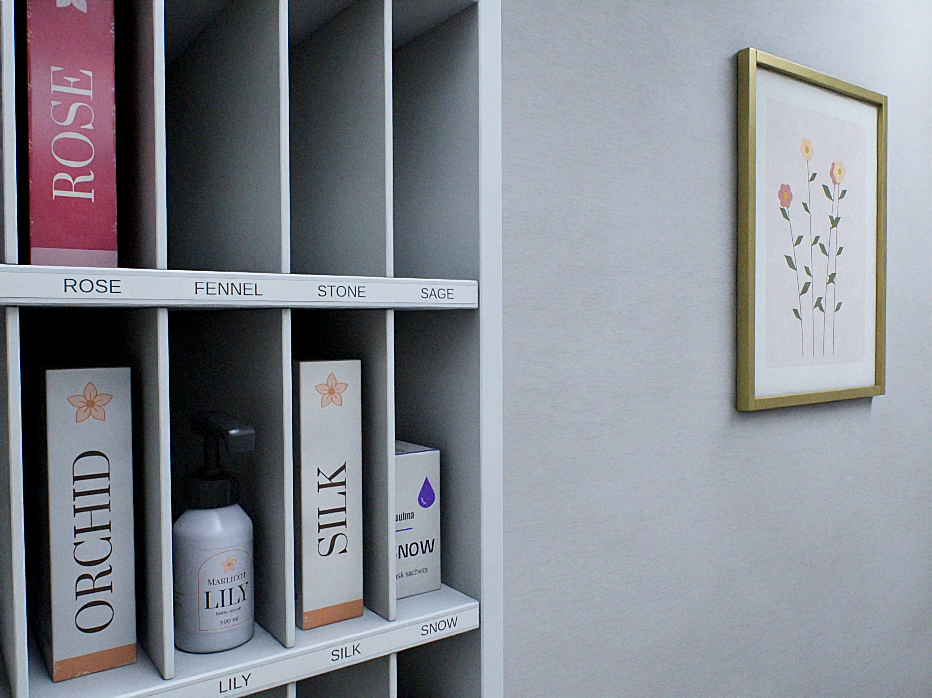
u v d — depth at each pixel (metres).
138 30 0.400
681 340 1.078
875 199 1.365
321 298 0.424
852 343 1.328
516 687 0.914
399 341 0.570
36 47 0.370
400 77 0.561
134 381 0.423
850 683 1.375
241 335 0.470
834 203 1.285
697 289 1.096
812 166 1.243
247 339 0.461
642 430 1.034
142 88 0.395
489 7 0.485
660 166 1.045
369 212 0.468
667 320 1.060
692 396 1.095
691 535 1.100
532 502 0.923
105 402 0.392
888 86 1.411
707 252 1.108
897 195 1.438
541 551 0.933
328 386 0.452
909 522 1.495
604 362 0.989
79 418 0.385
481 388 0.488
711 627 1.133
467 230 0.496
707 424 1.116
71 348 0.604
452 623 0.480
